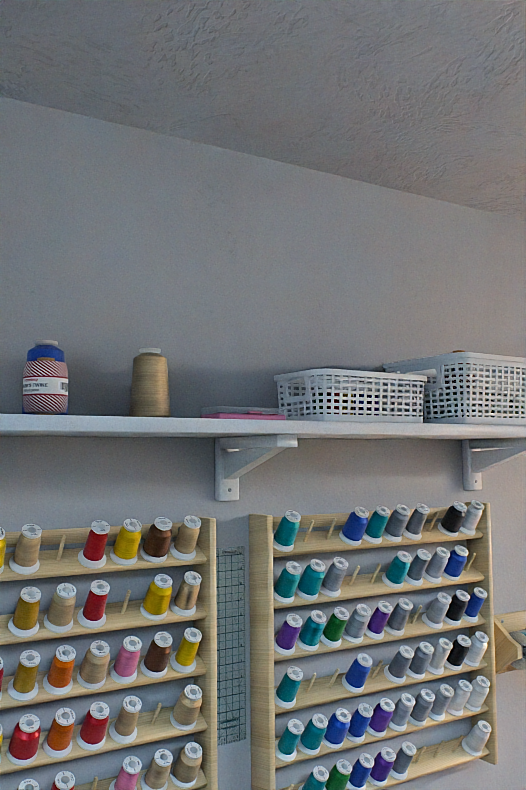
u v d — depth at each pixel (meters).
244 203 1.368
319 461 1.413
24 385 0.962
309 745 1.291
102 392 1.199
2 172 1.142
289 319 1.401
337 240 1.476
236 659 1.289
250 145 1.342
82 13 0.938
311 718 1.360
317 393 1.215
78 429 0.946
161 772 1.128
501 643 1.578
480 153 1.385
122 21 0.956
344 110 1.209
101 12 0.936
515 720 1.638
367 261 1.513
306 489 1.392
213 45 1.015
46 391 0.952
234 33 0.986
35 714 1.106
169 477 1.249
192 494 1.269
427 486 1.552
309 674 1.365
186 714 1.164
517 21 0.963
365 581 1.416
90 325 1.197
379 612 1.378
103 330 1.208
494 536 1.646
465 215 1.675
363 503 1.460
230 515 1.304
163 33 0.984
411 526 1.456
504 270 1.730
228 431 1.060
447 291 1.627
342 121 1.249
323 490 1.412
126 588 1.195
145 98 1.163
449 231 1.644
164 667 1.160
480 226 1.699
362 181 1.522
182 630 1.240
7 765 1.038
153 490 1.232
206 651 1.210
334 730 1.310
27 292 1.148
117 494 1.199
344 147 1.354
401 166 1.445
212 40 1.002
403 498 1.515
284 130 1.282
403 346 1.547
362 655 1.355
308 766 1.349
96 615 1.109
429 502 1.552
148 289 1.255
